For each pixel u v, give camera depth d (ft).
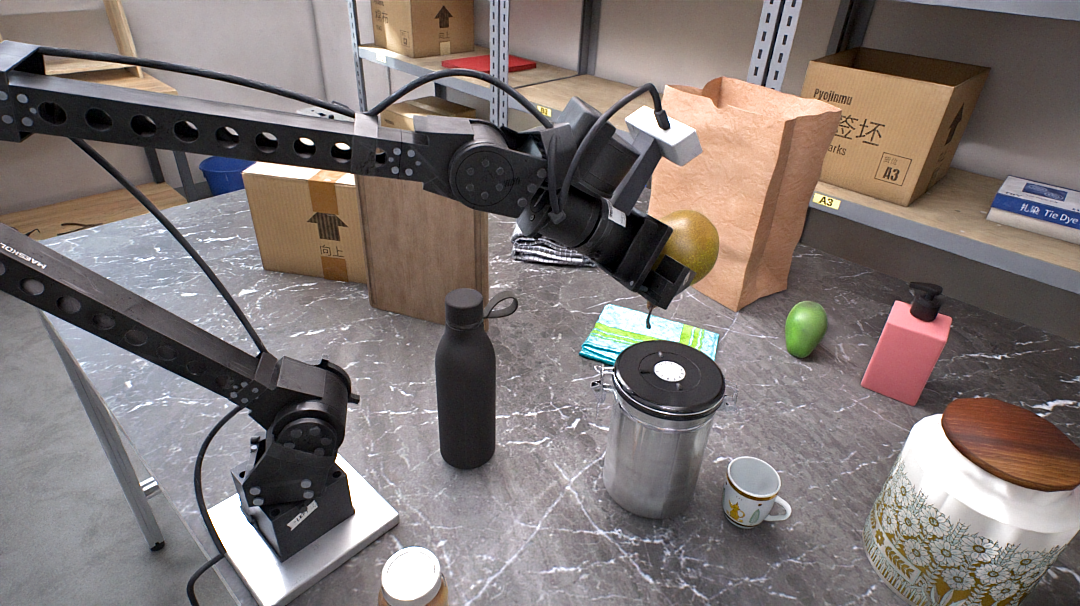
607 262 1.958
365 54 8.329
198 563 5.403
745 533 2.396
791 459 2.734
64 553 5.435
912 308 2.968
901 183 4.469
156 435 2.683
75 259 3.888
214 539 2.114
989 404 2.114
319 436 1.969
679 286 1.878
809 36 5.743
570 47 7.726
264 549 2.187
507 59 6.492
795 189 3.524
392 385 3.023
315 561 2.156
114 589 5.178
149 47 10.041
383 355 3.218
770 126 3.177
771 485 2.404
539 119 1.652
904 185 4.460
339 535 2.247
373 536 2.273
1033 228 4.223
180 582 5.251
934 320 2.957
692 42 6.568
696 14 6.428
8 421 6.709
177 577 5.287
